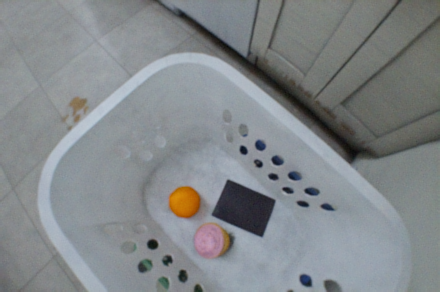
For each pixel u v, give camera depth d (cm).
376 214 21.4
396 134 43.7
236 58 81.3
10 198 62.5
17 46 82.9
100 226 24.8
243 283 34.4
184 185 39.3
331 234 29.9
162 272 26.6
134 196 35.9
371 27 32.1
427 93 32.4
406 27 27.6
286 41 50.9
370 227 23.0
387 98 40.1
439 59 27.2
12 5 92.3
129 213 32.5
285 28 47.9
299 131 23.2
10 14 90.0
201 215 37.8
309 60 49.9
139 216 34.4
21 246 58.0
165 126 34.1
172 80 27.6
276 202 38.8
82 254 19.1
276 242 36.6
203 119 36.2
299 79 56.9
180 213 33.3
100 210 26.9
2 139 69.0
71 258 18.5
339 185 23.2
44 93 75.2
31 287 54.4
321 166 23.4
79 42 83.1
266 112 24.2
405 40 29.1
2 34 85.6
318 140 22.9
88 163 25.5
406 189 35.0
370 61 36.9
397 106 39.4
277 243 36.5
